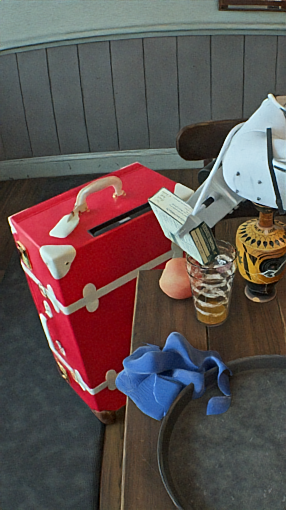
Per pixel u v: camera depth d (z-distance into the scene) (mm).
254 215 1437
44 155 2857
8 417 1523
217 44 2508
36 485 1320
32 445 1441
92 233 1140
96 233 1123
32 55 2436
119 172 1367
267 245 828
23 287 2080
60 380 1671
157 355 768
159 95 2681
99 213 1191
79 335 1212
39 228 1140
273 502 598
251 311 910
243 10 2311
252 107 2769
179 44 2493
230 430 696
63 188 2799
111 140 2838
